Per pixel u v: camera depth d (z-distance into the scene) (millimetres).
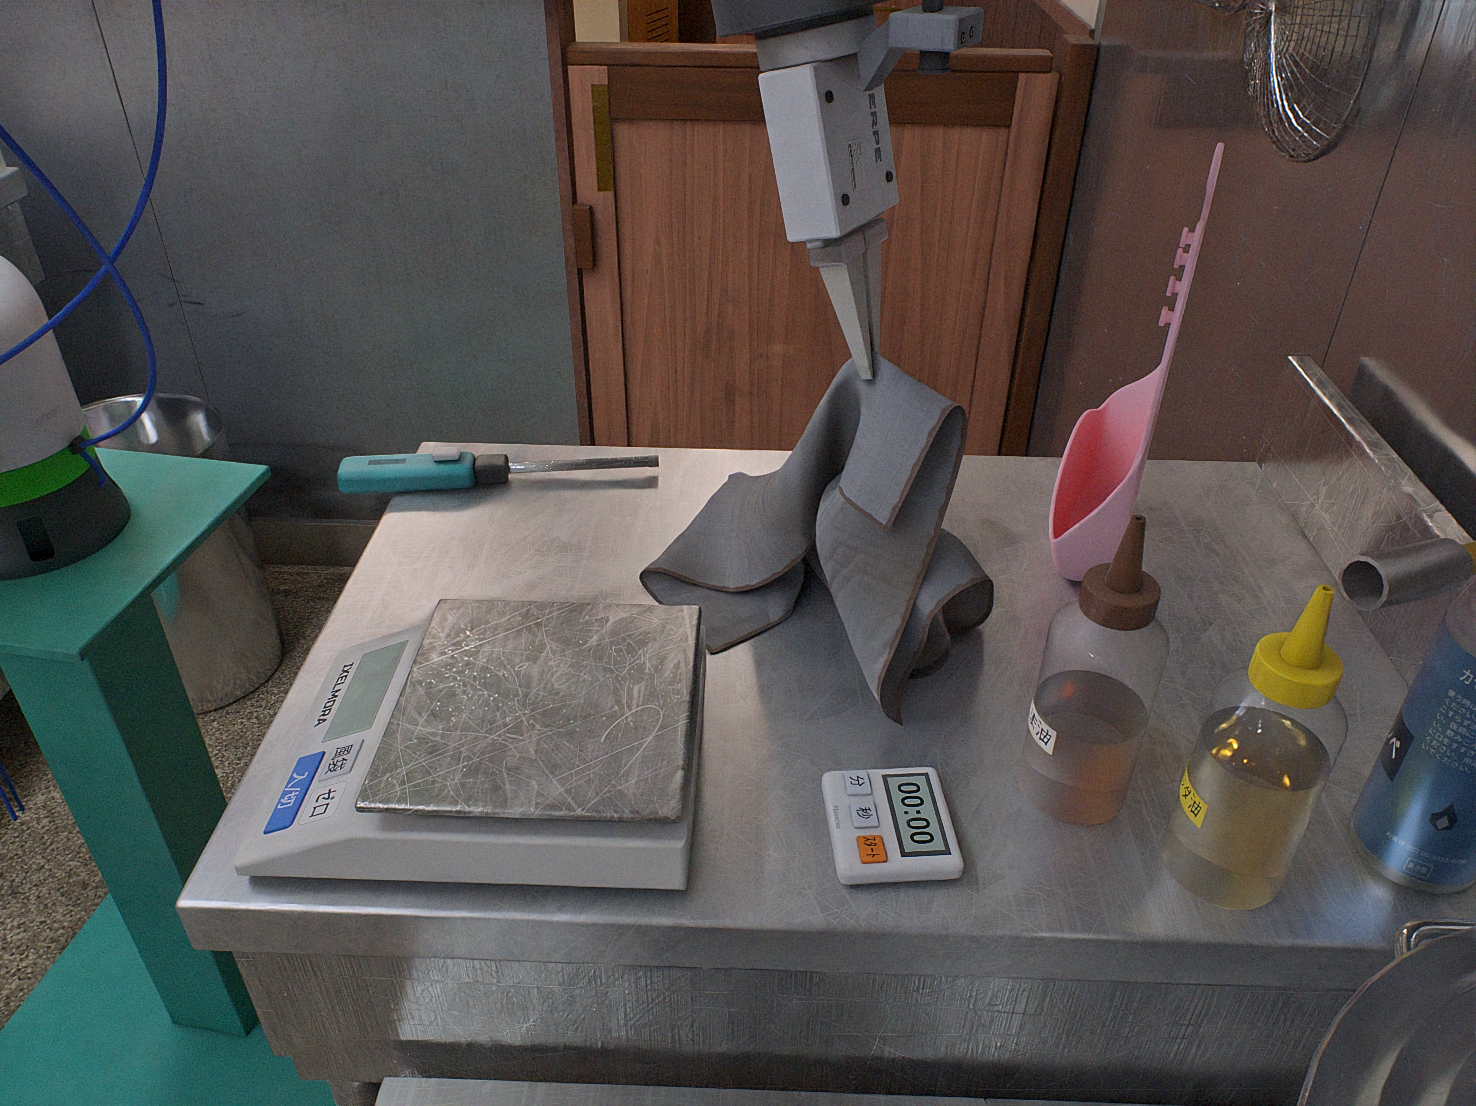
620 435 2027
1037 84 1664
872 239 632
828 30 558
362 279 1868
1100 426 936
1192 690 735
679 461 971
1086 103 1658
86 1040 1372
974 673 747
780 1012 632
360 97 1701
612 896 597
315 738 659
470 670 651
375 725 645
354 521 2148
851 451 678
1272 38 959
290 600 2117
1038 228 1784
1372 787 607
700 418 2012
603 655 663
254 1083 1329
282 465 2081
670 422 2019
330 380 1977
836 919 587
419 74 1680
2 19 1655
